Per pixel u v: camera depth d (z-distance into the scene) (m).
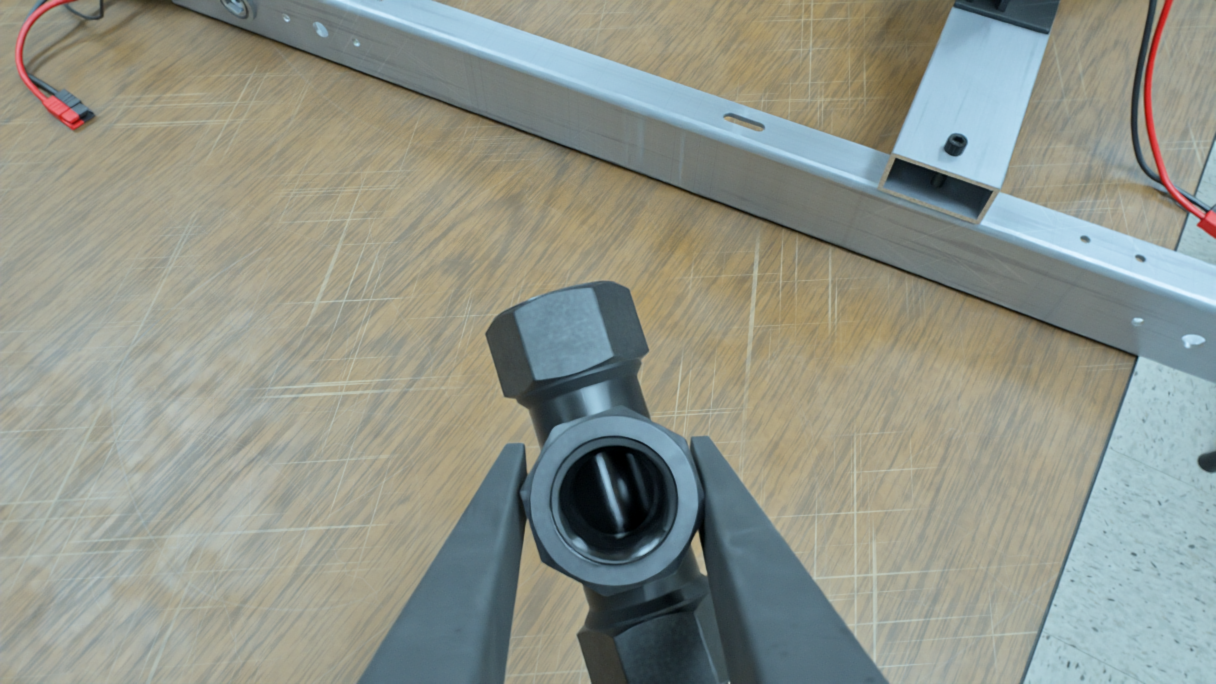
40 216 0.459
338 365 0.413
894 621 0.353
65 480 0.381
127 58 0.525
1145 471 1.190
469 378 0.411
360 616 0.352
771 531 0.127
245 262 0.445
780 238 0.457
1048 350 0.423
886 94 0.516
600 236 0.457
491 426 0.397
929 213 0.406
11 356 0.414
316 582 0.359
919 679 0.341
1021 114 0.400
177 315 0.427
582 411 0.163
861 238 0.439
